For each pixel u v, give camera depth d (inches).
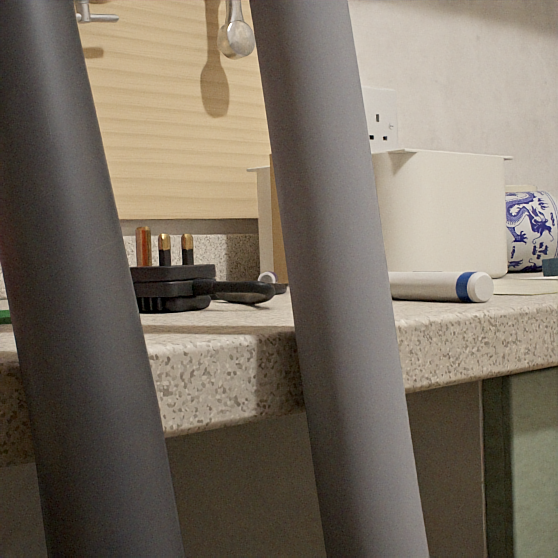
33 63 11.58
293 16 14.15
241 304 22.93
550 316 19.32
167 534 10.86
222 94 36.88
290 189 14.16
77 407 10.70
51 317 10.93
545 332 19.20
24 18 11.71
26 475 32.06
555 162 52.50
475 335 17.73
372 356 13.77
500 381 19.69
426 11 45.52
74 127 11.59
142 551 10.56
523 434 19.77
